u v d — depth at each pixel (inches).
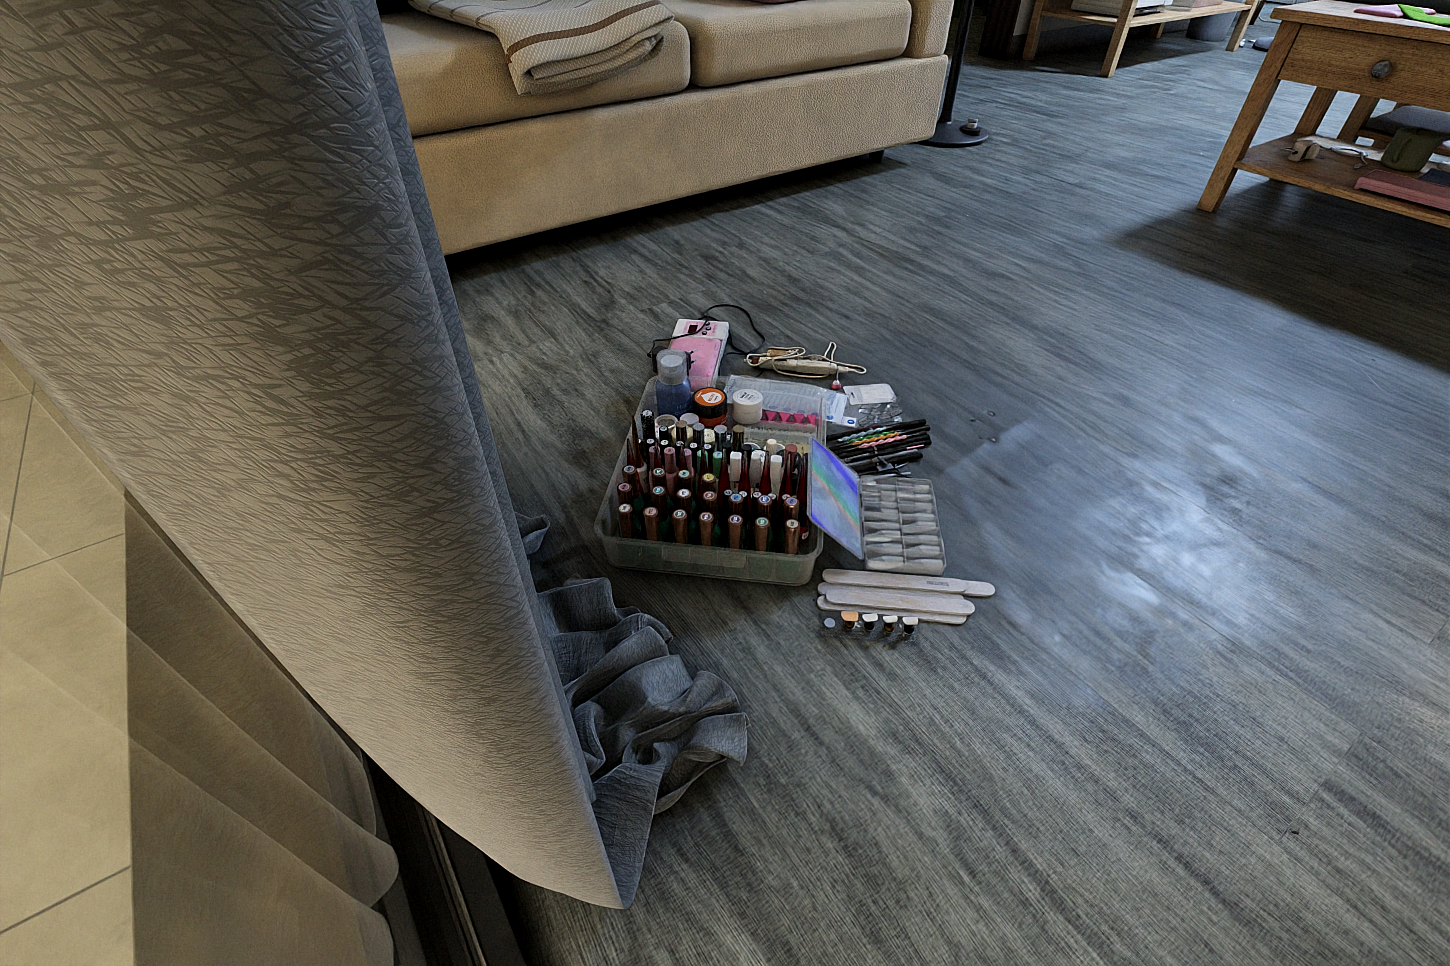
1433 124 74.27
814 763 26.25
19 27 3.54
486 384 45.68
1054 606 31.80
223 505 6.65
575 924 22.21
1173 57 127.51
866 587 32.49
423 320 5.56
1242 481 38.24
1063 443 40.82
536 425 42.29
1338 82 56.82
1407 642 30.16
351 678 9.28
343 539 6.58
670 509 34.72
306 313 4.87
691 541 32.80
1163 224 66.20
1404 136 62.01
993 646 30.18
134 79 3.71
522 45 47.00
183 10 3.57
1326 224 66.44
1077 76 114.72
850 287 56.09
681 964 21.38
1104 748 26.62
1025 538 35.04
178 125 3.90
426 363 5.75
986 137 86.18
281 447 5.71
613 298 54.76
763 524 30.71
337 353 5.17
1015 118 94.70
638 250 61.66
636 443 35.24
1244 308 53.45
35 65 3.68
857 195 71.98
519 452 40.33
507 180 53.67
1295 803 24.95
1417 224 66.63
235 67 3.84
